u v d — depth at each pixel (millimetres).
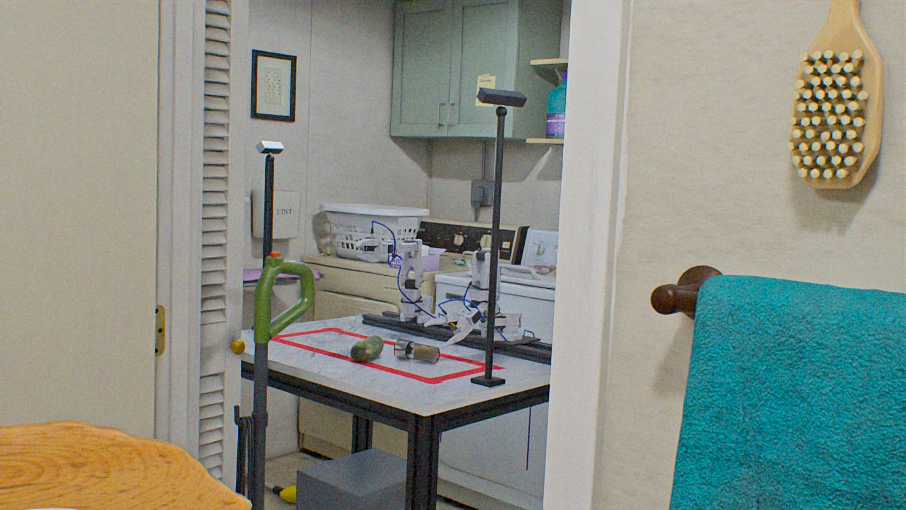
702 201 788
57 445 1083
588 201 851
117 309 1353
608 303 851
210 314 1872
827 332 622
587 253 854
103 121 1305
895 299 611
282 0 3684
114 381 1361
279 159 3754
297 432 3981
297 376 2109
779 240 743
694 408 692
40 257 1250
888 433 600
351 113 4034
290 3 3716
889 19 678
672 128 804
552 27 3845
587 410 862
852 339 611
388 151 4235
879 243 690
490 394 1982
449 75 3925
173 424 1492
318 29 3842
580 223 859
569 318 873
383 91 4171
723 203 775
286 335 2492
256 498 1769
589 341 857
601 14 832
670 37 802
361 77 4058
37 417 1270
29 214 1232
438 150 4423
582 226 857
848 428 612
